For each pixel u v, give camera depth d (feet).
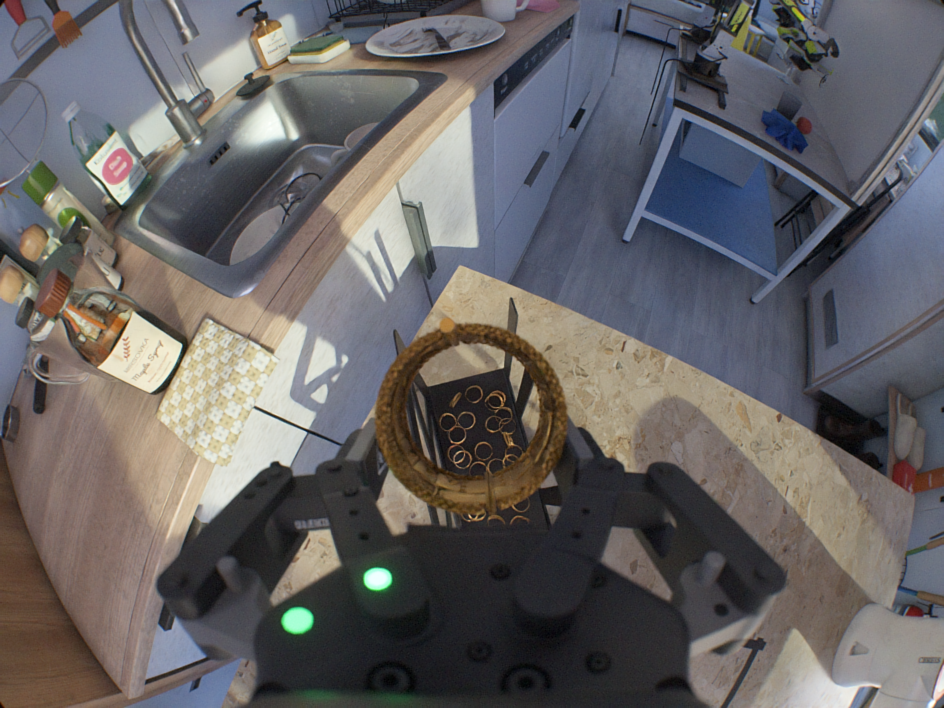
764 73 3.192
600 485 0.304
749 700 0.720
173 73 1.280
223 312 0.967
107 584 0.613
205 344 0.908
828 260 4.555
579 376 1.334
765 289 3.887
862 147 1.878
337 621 0.166
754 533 1.037
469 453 1.219
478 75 1.429
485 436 1.254
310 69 1.663
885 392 2.584
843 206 2.230
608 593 0.187
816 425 3.501
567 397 1.305
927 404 1.988
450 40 1.628
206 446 0.791
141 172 1.267
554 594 0.165
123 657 0.507
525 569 0.185
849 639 0.665
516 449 1.231
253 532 0.239
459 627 0.170
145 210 1.287
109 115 1.038
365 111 1.751
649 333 4.156
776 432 1.182
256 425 1.072
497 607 0.185
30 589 0.417
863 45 1.306
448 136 1.502
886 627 0.513
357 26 1.993
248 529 0.233
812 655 0.731
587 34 2.883
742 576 0.171
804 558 0.949
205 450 0.788
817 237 2.756
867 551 0.871
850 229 3.002
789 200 5.138
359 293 1.408
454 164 1.692
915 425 1.911
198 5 1.082
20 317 0.663
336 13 2.003
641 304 4.313
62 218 0.847
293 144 2.062
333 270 1.187
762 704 0.689
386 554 0.197
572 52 2.749
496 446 1.239
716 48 2.280
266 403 1.092
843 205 2.222
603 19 3.409
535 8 1.967
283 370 1.126
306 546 1.129
